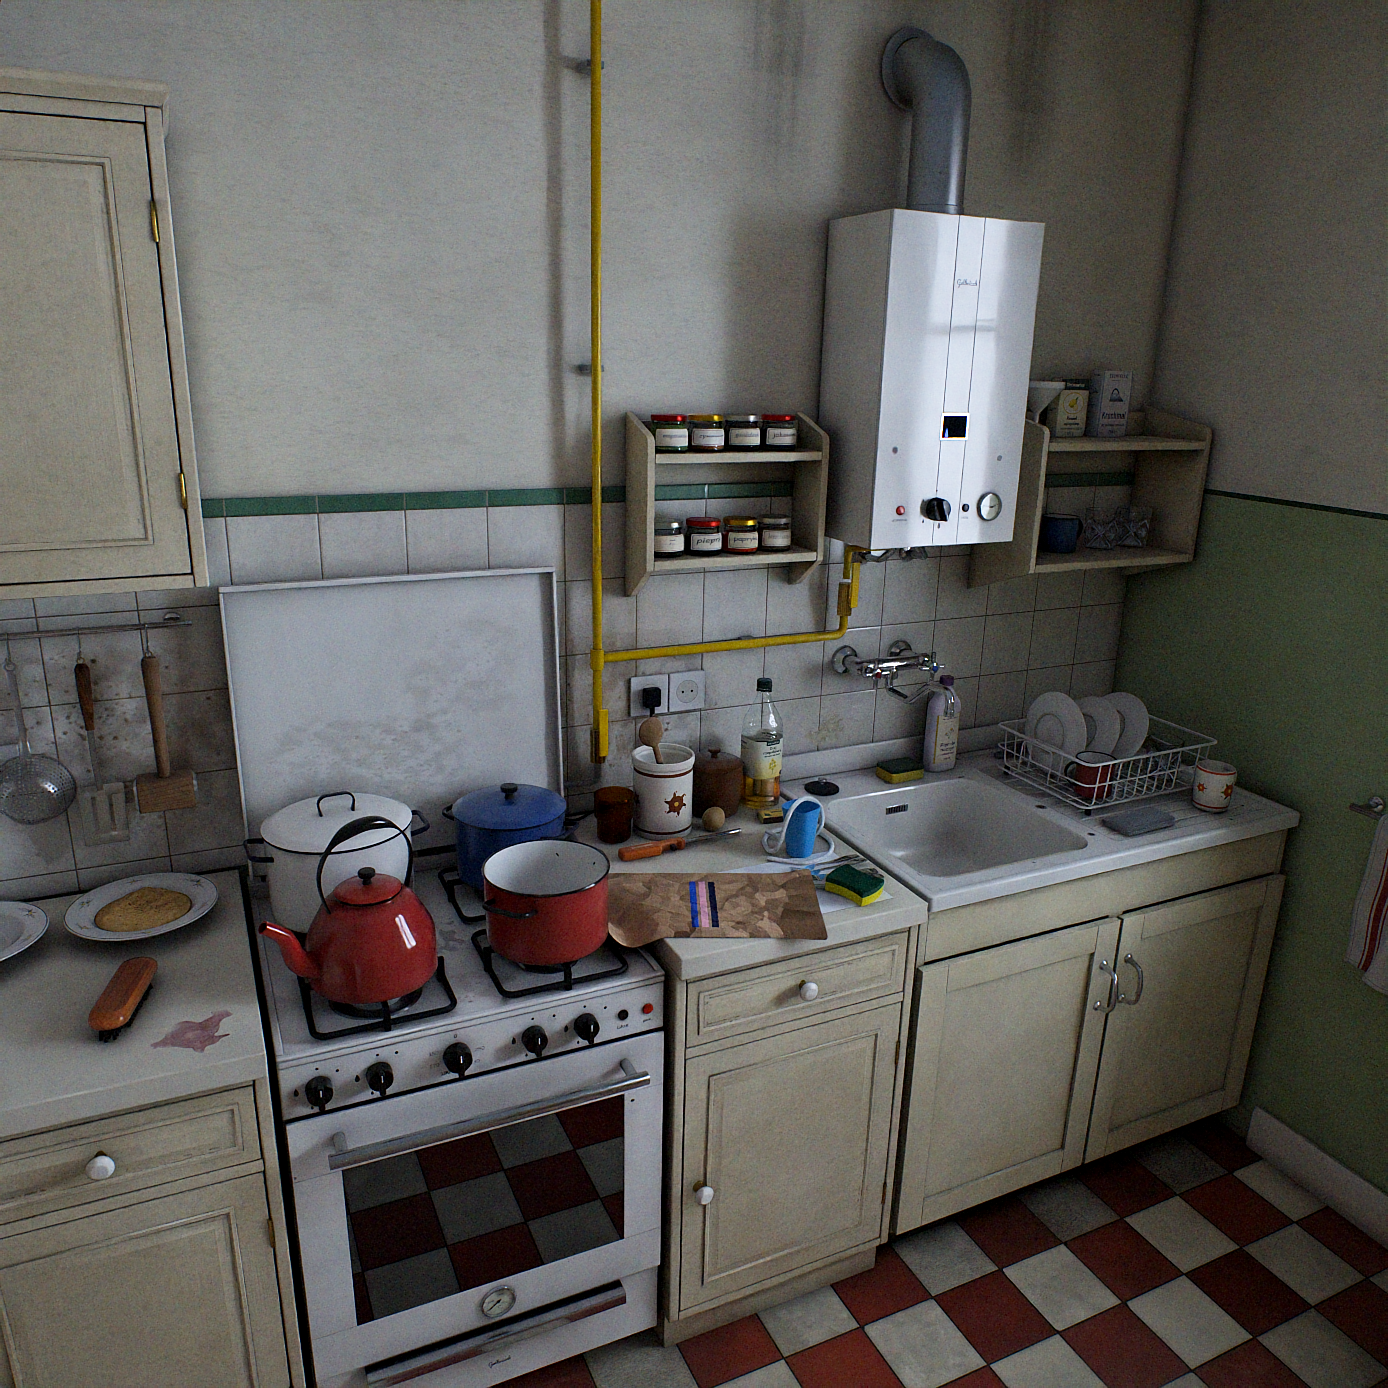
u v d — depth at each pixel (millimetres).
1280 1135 2494
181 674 1862
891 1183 2117
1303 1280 2196
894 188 2189
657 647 2240
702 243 2051
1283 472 2334
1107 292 2490
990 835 2474
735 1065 1860
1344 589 2237
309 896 1744
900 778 2475
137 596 1799
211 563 1834
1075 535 2502
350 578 1898
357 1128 1591
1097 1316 2106
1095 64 2309
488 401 1963
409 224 1825
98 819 1820
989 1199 2265
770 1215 1995
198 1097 1466
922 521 2162
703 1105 1854
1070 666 2757
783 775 2451
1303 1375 1983
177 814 1923
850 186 2147
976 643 2603
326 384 1840
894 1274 2198
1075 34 2268
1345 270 2160
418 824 2052
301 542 1887
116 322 1425
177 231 1685
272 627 1867
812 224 2135
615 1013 1742
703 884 1965
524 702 2091
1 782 1779
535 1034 1662
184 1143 1471
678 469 2158
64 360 1410
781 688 2399
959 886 1983
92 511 1472
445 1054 1619
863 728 2528
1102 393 2470
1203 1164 2521
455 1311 1761
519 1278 1799
